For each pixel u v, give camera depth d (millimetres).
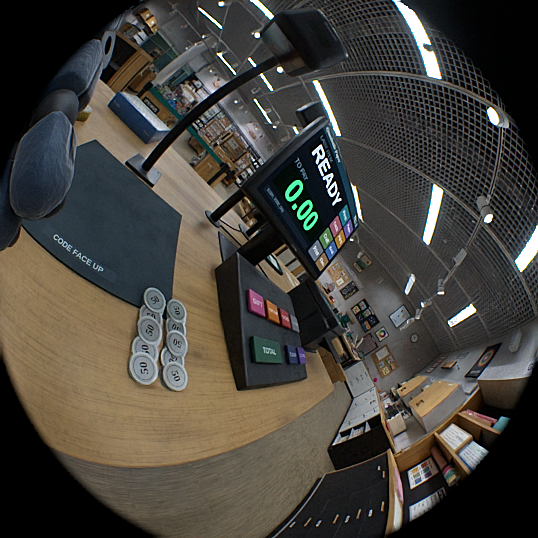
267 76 3470
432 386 1610
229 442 121
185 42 2487
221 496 397
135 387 90
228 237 504
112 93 207
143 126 278
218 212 453
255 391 214
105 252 125
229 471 609
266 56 2492
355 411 2686
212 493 389
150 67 2214
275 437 1159
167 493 231
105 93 171
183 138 4881
